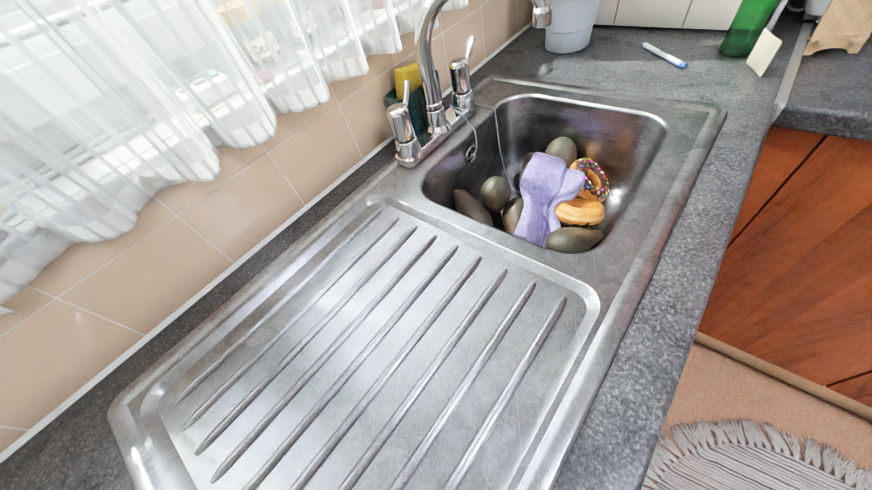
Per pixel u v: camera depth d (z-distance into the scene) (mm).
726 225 400
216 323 451
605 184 660
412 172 584
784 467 907
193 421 377
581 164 639
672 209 423
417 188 553
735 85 569
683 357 319
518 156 783
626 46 730
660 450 981
